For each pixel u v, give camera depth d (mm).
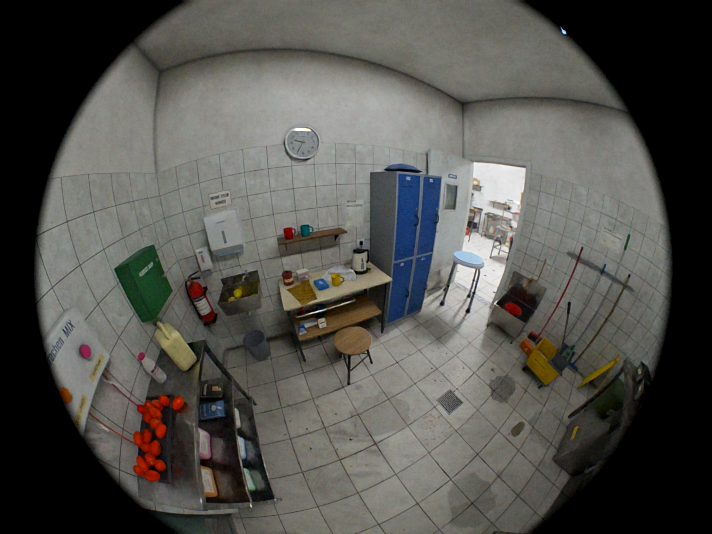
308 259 1779
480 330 1935
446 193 2231
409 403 1278
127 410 225
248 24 336
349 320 1835
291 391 1397
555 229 1221
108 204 343
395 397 1346
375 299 2202
